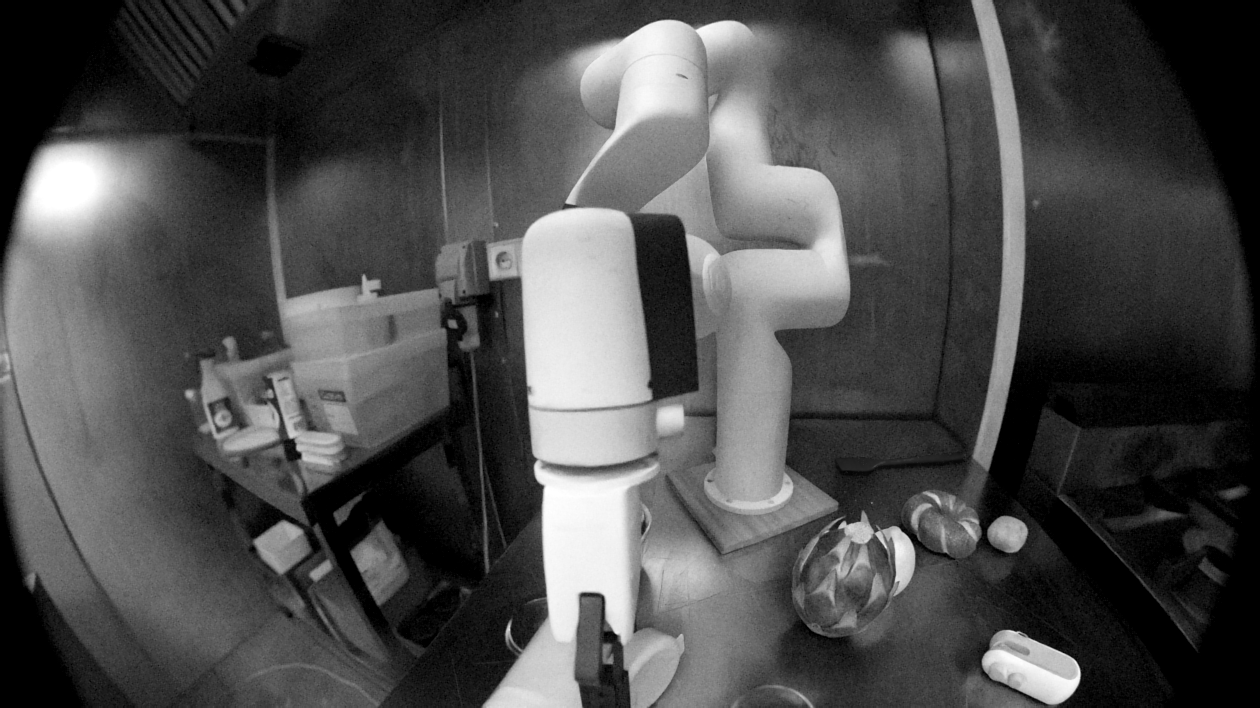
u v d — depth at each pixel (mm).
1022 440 469
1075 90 256
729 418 444
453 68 730
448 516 1189
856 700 206
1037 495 360
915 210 574
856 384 710
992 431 474
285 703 687
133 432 592
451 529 1207
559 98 698
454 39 703
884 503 440
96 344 461
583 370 182
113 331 518
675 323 205
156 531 628
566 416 185
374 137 848
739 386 423
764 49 559
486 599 351
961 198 503
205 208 786
